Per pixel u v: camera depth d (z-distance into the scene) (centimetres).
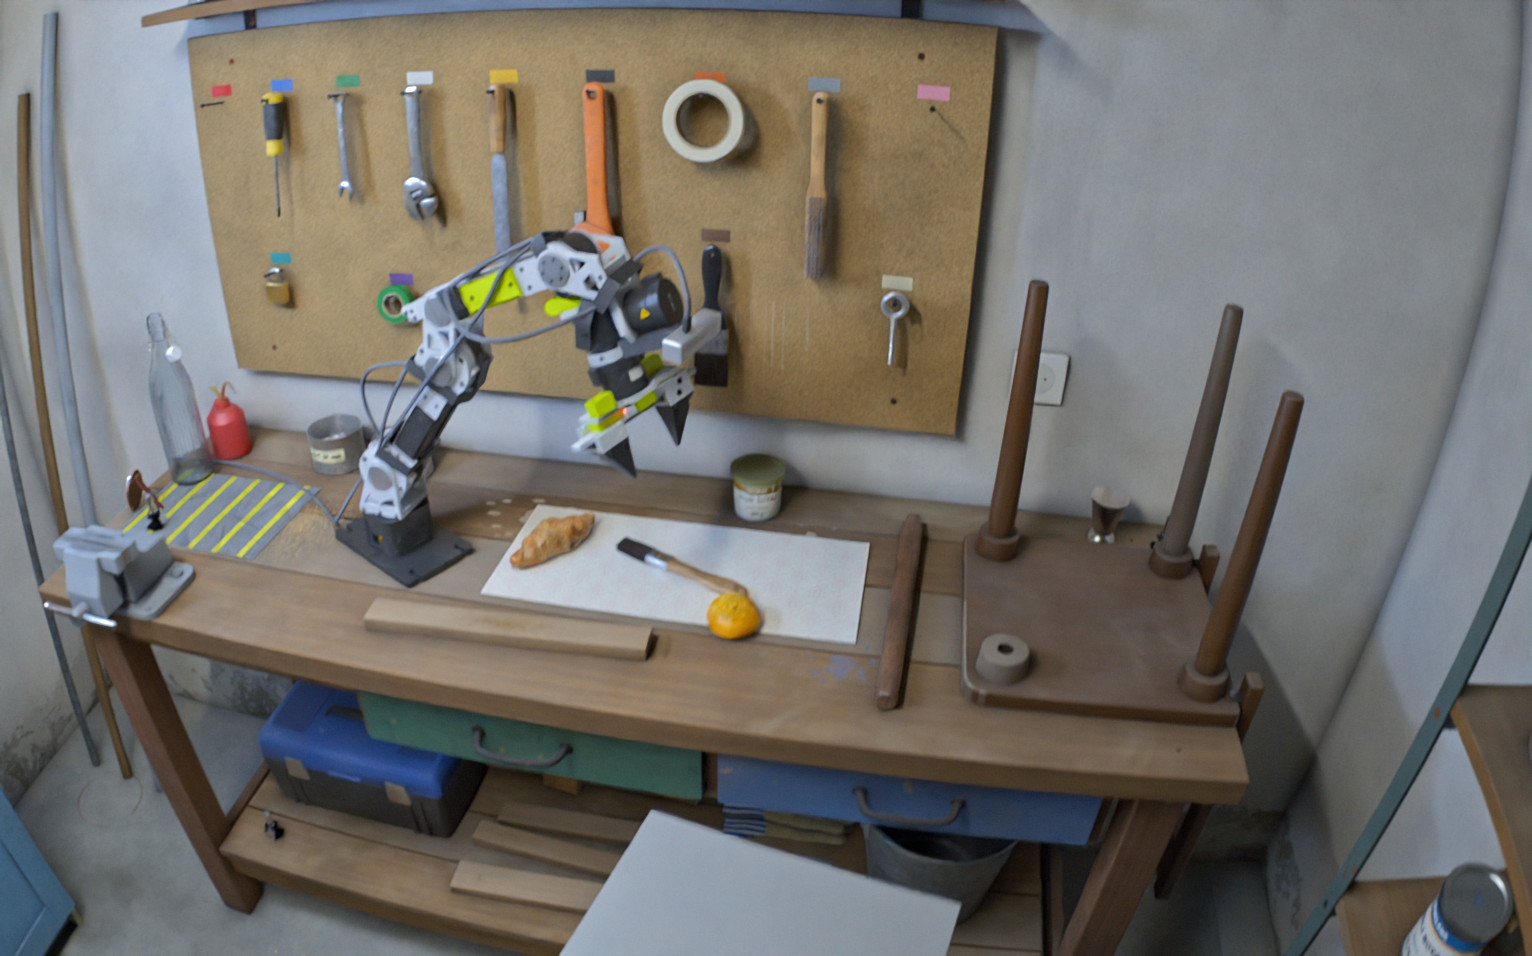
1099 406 151.3
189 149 154.7
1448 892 82.2
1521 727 76.5
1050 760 114.2
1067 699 119.8
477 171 145.4
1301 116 123.1
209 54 141.3
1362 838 95.2
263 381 176.7
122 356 180.3
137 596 131.3
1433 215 125.0
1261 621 165.6
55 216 156.9
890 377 151.2
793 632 134.2
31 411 193.6
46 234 156.6
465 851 174.6
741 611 132.5
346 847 172.8
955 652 131.5
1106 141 131.1
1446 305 131.1
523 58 135.5
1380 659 157.1
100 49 146.7
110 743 215.4
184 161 156.0
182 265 166.9
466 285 119.1
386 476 138.0
